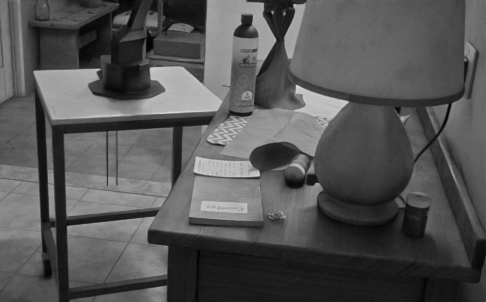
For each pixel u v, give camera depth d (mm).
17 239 2537
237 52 1411
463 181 1090
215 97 1945
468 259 945
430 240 990
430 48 878
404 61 873
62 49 4215
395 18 861
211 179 1120
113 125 1746
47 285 2266
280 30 1530
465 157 1159
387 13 860
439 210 1089
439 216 1068
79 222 2291
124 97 1866
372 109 984
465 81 1182
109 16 4802
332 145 998
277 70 1535
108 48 4886
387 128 981
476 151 1085
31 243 2516
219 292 1024
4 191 2910
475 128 1109
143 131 3723
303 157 1176
